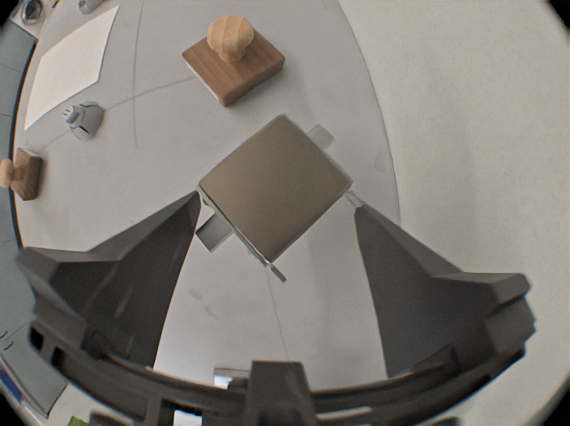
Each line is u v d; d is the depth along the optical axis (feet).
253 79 0.525
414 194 0.648
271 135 0.284
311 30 0.612
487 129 0.306
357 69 0.654
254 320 0.689
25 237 0.474
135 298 0.176
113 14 0.440
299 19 0.599
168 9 0.506
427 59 0.397
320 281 0.710
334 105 0.656
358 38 0.641
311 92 0.639
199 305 0.653
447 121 0.424
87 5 0.328
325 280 0.712
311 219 0.272
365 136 0.683
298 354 0.734
